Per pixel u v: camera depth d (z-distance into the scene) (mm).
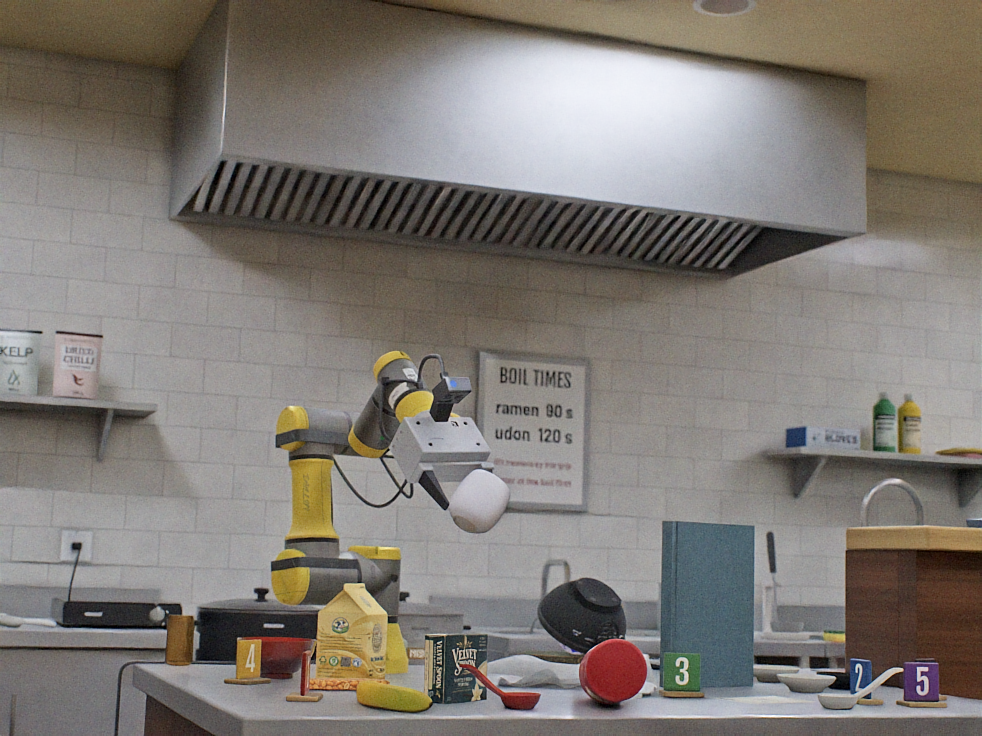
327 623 2281
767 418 5094
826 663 4359
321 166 3808
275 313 4545
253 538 4448
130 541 4325
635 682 1983
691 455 4979
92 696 3632
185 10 4028
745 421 5063
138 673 2521
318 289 4599
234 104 3745
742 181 4228
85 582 4270
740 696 2285
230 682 2204
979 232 5484
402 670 2528
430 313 4716
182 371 4429
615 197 4084
